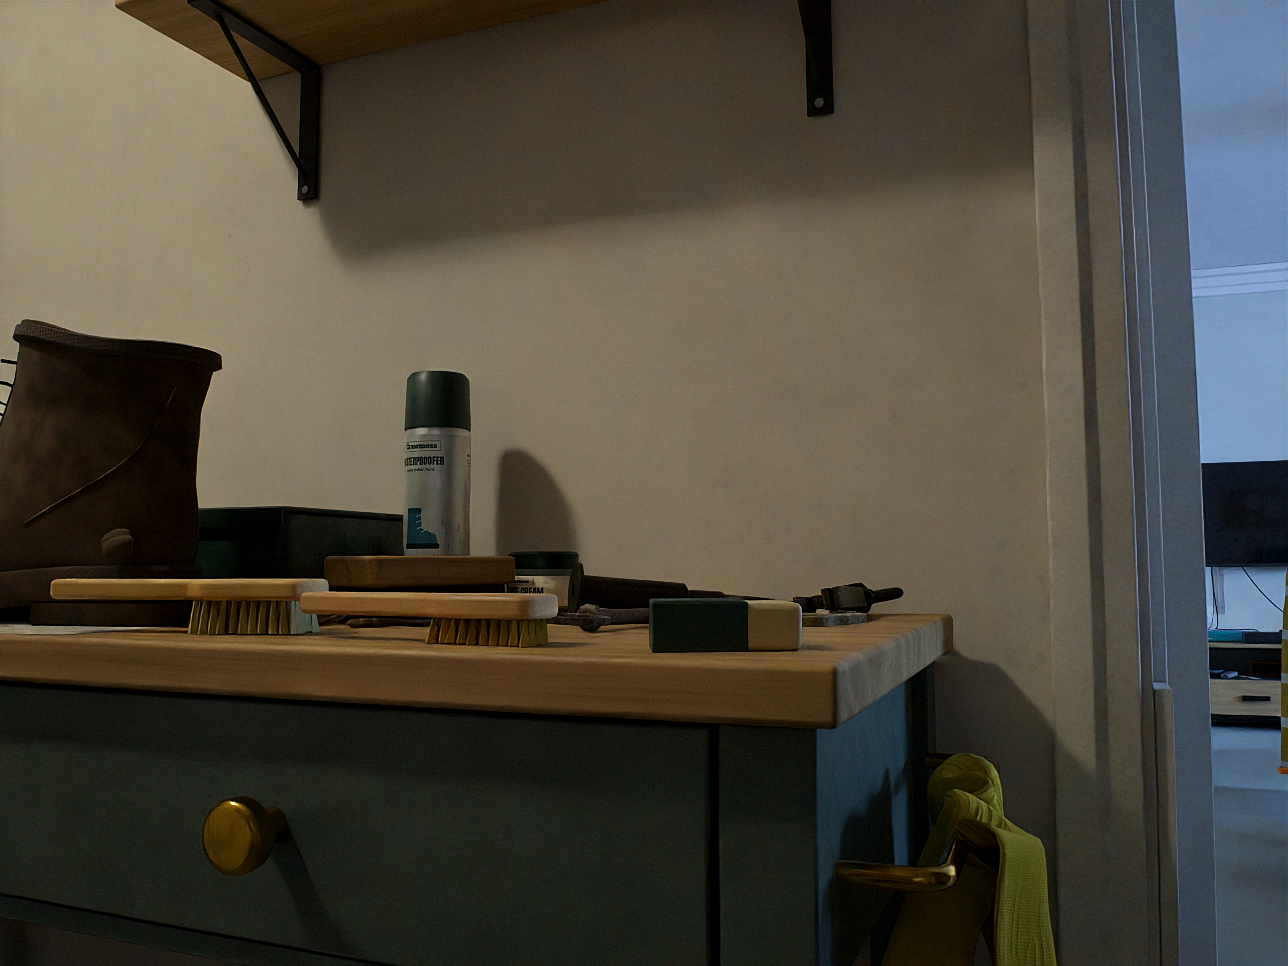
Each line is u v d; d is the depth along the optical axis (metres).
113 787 0.539
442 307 0.944
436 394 0.843
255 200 1.035
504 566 0.776
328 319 0.991
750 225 0.841
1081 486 0.719
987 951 0.738
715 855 0.426
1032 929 0.455
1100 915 0.696
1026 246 0.761
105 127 1.123
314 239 1.004
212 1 0.884
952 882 0.424
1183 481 0.825
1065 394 0.727
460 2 0.901
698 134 0.863
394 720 0.478
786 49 0.840
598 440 0.878
